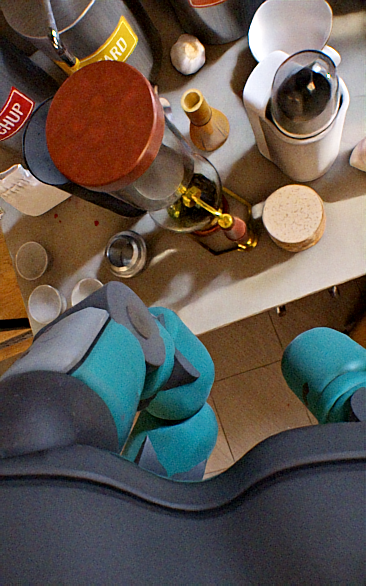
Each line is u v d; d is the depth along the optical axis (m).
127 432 0.069
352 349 0.124
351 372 0.117
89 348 0.069
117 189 0.299
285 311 0.740
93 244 0.656
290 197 0.465
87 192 0.481
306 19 0.536
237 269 0.576
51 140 0.300
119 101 0.282
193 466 0.125
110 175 0.283
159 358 0.093
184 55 0.565
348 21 0.534
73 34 0.472
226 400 1.493
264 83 0.407
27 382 0.057
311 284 0.542
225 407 1.494
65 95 0.297
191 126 0.553
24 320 1.057
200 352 0.119
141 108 0.276
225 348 1.499
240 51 0.582
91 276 0.656
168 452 0.122
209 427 0.126
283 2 0.525
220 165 0.588
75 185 0.452
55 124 0.300
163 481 0.053
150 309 0.123
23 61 0.574
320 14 0.515
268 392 1.443
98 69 0.288
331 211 0.536
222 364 1.501
